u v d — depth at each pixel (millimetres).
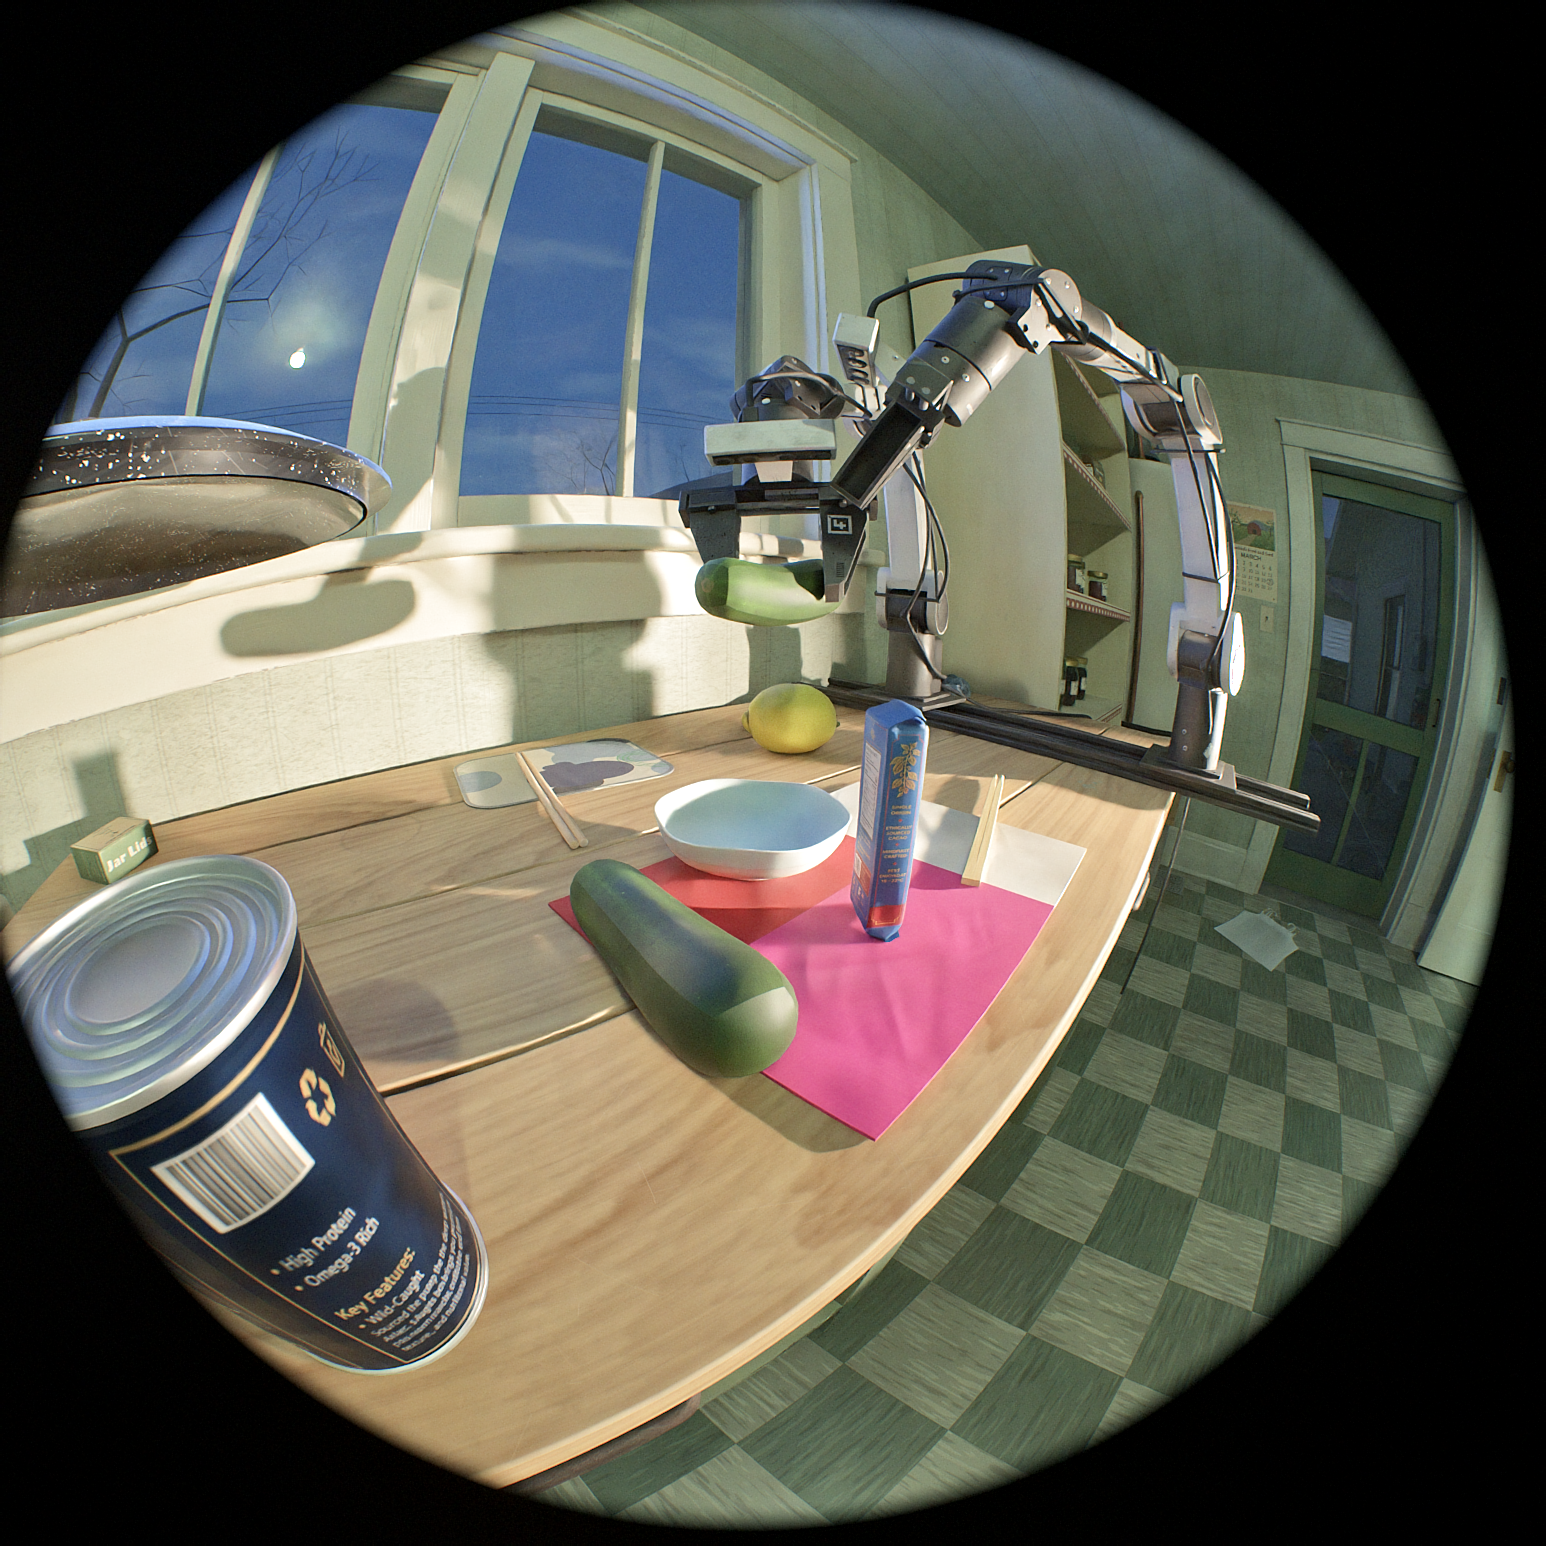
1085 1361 313
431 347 434
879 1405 340
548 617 611
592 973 241
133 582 191
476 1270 84
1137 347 270
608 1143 148
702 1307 89
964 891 309
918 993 225
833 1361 438
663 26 280
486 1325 70
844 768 543
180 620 303
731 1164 143
